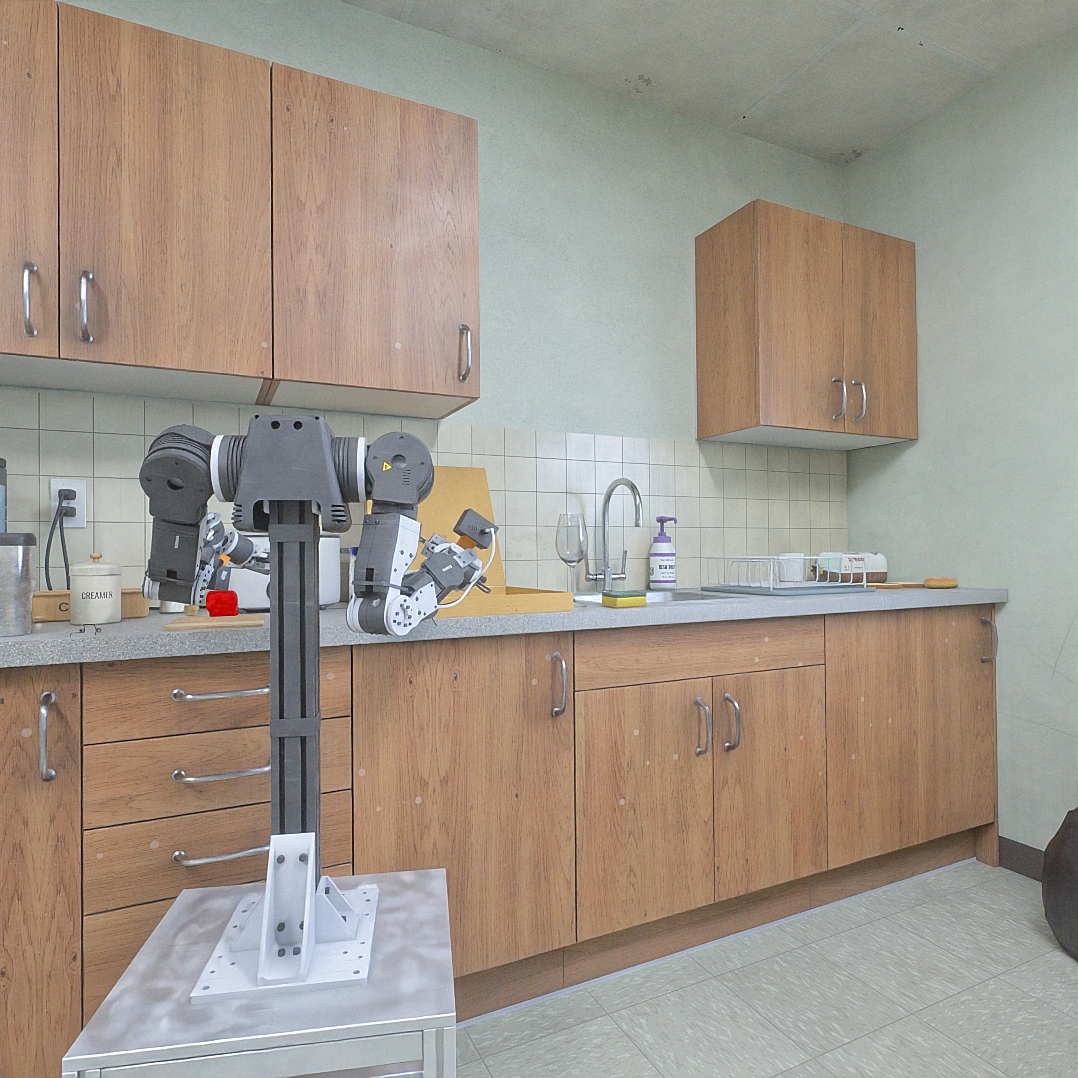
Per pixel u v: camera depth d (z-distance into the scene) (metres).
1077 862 1.724
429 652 1.437
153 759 1.216
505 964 1.572
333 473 0.985
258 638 1.256
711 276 2.387
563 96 2.258
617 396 2.333
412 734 1.419
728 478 2.531
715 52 2.163
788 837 1.865
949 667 2.168
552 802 1.556
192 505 0.990
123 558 1.697
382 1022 0.846
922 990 1.636
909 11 2.005
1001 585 2.266
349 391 1.687
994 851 2.261
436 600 1.071
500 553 2.133
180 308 1.476
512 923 1.510
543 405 2.211
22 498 1.610
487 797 1.488
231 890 1.180
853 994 1.624
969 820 2.202
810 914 1.982
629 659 1.651
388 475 1.004
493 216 2.144
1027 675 2.196
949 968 1.721
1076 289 2.069
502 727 1.506
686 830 1.717
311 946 0.964
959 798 2.181
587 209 2.292
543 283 2.217
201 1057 0.814
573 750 1.582
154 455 0.944
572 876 1.576
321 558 1.651
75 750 1.166
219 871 1.259
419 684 1.426
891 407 2.452
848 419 2.357
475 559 1.173
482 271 2.126
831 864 1.933
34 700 1.142
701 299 2.435
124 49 1.437
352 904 1.109
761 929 1.901
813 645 1.914
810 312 2.285
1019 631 2.217
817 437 2.445
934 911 1.992
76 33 1.400
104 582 1.368
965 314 2.369
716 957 1.777
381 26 1.999
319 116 1.607
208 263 1.501
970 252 2.353
